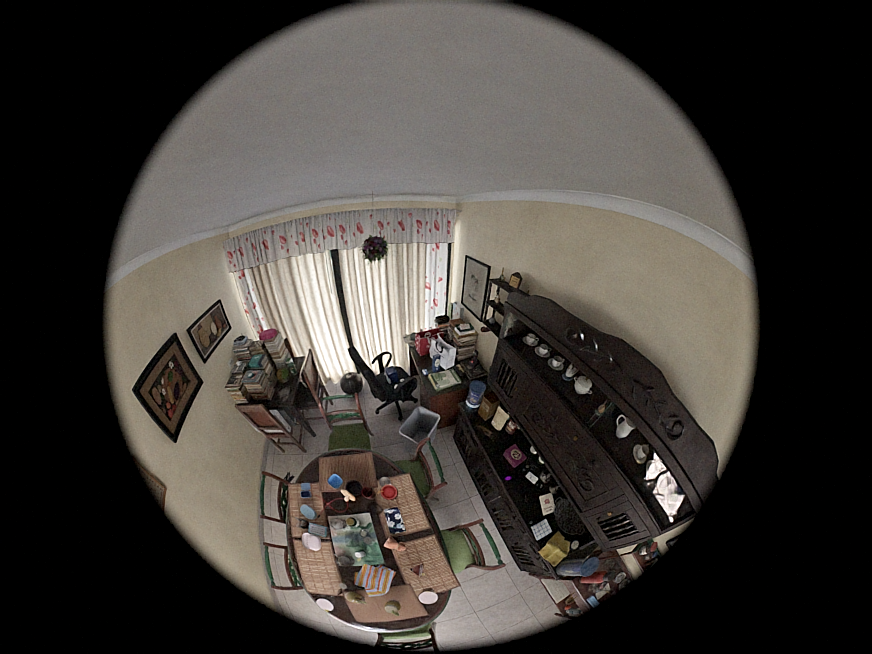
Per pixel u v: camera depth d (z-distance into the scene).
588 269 0.819
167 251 0.440
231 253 1.351
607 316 0.746
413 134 0.393
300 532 0.563
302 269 1.841
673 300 0.374
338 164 0.594
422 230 2.033
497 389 1.349
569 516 0.662
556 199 0.885
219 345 1.223
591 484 0.507
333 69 0.085
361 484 0.981
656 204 0.309
